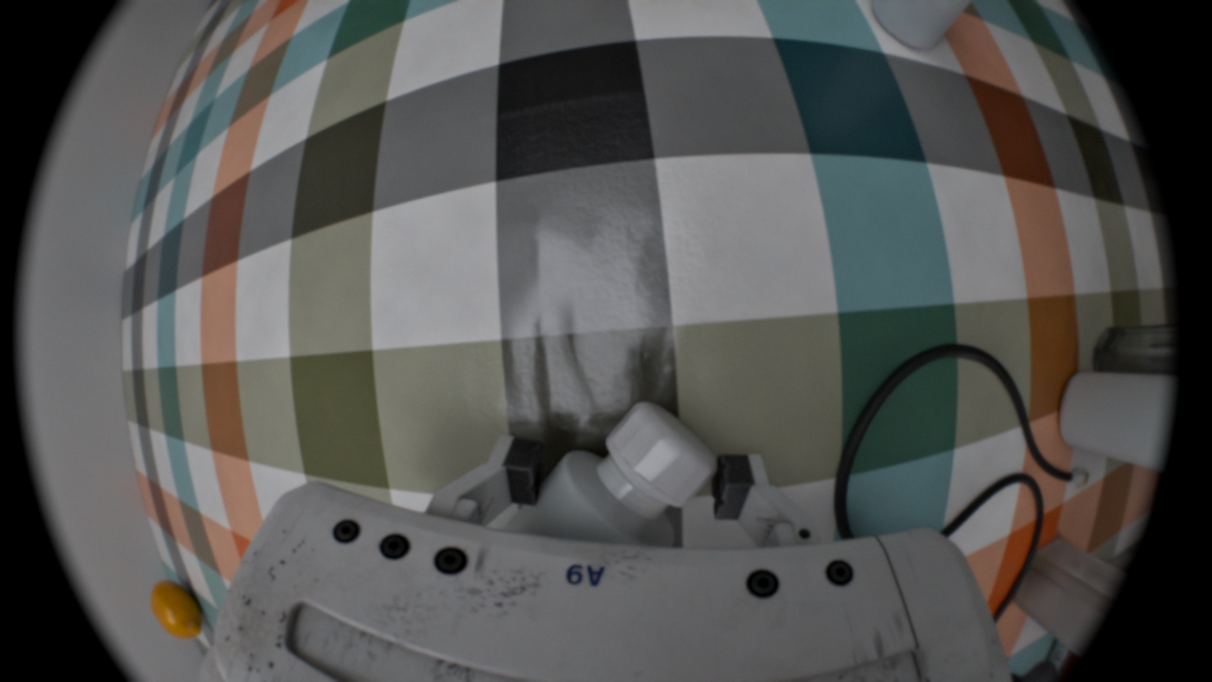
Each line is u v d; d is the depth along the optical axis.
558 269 0.170
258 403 0.200
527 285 0.172
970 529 0.133
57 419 0.148
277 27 0.222
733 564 0.082
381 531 0.085
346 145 0.192
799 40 0.154
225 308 0.209
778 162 0.157
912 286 0.146
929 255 0.144
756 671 0.057
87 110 0.151
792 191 0.156
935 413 0.142
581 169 0.170
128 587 0.183
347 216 0.189
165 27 0.224
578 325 0.168
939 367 0.142
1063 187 0.120
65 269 0.167
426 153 0.182
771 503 0.109
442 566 0.079
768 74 0.157
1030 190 0.128
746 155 0.159
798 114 0.155
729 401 0.158
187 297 0.223
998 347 0.135
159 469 0.242
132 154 0.251
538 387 0.170
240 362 0.204
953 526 0.132
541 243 0.171
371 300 0.185
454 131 0.180
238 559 0.211
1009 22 0.120
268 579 0.063
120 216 0.253
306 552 0.074
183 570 0.242
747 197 0.159
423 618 0.066
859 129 0.150
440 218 0.179
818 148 0.154
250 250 0.205
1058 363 0.124
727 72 0.160
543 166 0.172
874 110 0.148
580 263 0.169
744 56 0.159
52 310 0.150
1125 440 0.063
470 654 0.061
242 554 0.209
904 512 0.143
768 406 0.156
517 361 0.172
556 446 0.169
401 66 0.188
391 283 0.183
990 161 0.135
